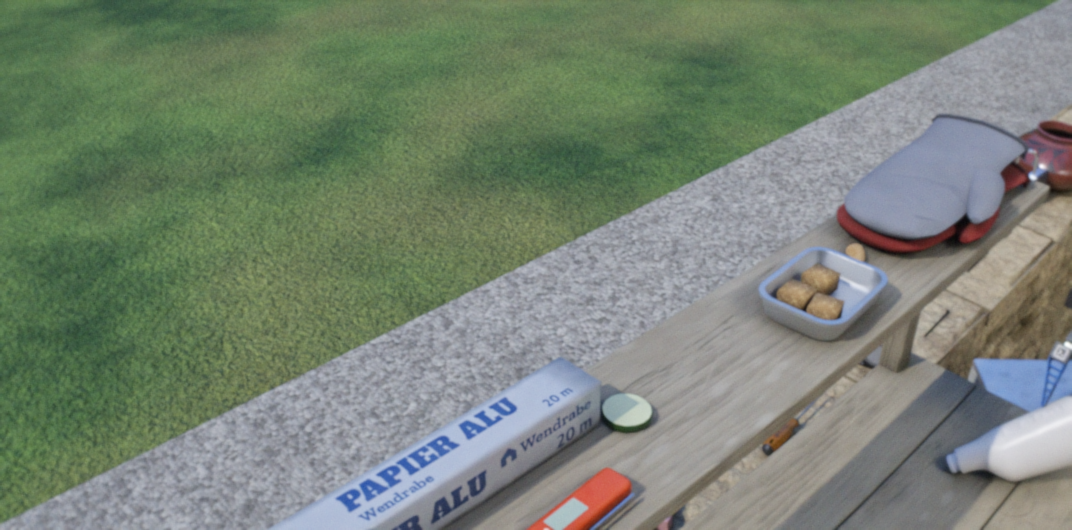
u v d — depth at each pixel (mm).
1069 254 2316
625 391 859
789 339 919
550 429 768
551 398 777
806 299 939
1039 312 2270
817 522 1177
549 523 701
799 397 845
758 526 1176
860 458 1273
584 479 765
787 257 1049
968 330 1826
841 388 1683
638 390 860
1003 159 1130
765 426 815
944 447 1282
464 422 753
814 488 1228
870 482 1232
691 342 919
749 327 938
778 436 1535
